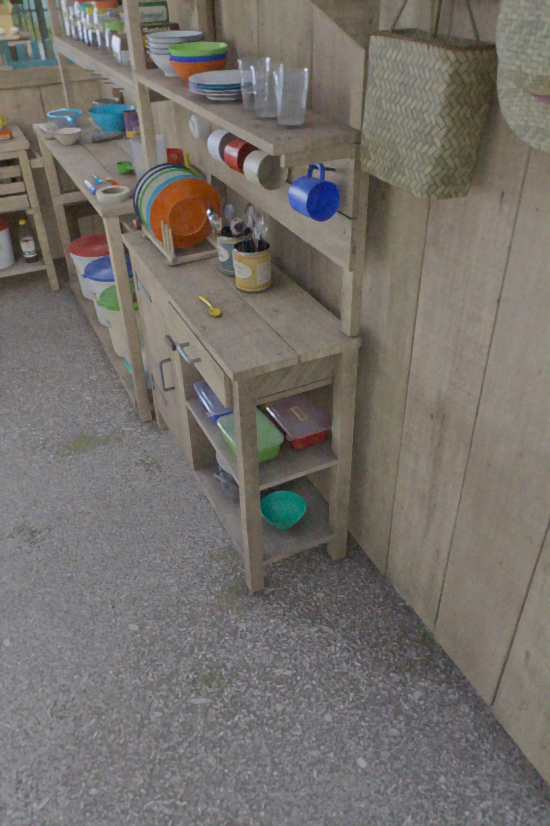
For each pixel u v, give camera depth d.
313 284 1.986
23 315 3.663
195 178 2.027
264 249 1.917
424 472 1.697
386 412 1.789
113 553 2.225
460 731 1.703
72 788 1.616
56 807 1.583
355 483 2.099
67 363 3.235
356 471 2.068
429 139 1.147
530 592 1.432
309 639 1.933
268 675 1.843
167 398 2.449
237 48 2.019
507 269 1.227
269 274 1.901
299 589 2.081
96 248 3.482
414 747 1.673
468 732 1.700
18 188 3.530
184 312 1.821
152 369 2.564
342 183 1.469
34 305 3.760
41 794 1.608
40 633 1.977
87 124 3.321
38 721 1.756
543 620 1.418
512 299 1.236
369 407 1.871
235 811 1.563
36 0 8.441
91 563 2.192
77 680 1.848
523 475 1.346
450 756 1.653
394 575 2.025
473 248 1.297
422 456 1.684
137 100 2.160
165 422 2.634
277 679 1.833
